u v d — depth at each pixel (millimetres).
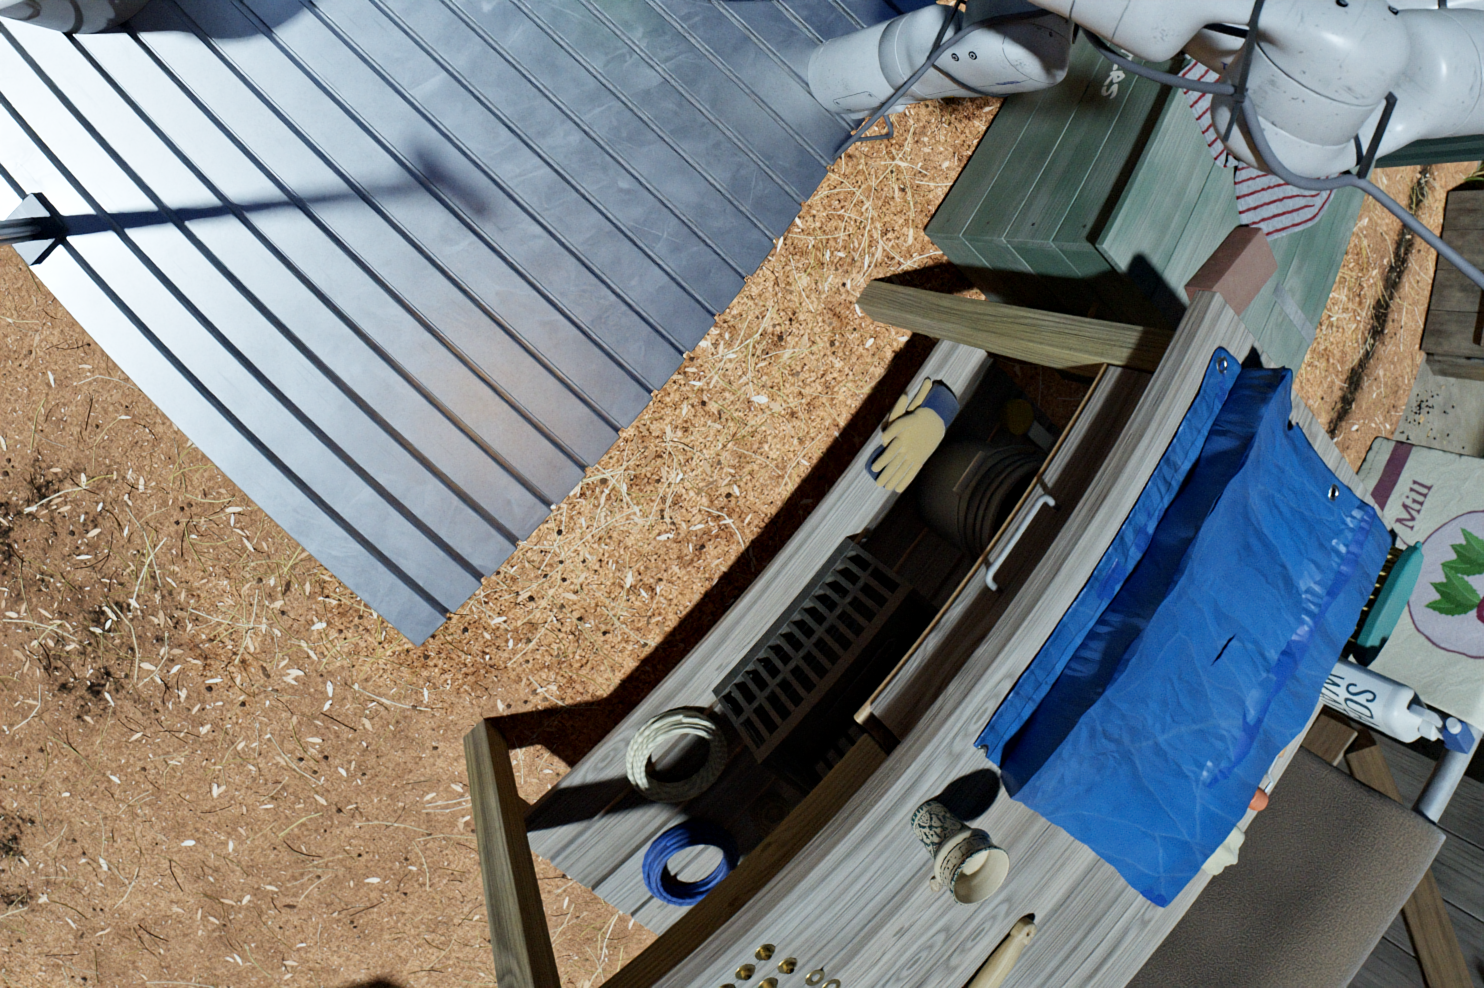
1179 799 542
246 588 1413
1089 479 760
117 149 816
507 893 887
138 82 833
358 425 750
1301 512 639
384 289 787
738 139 826
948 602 802
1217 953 497
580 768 1116
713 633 1180
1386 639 548
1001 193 1400
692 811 1086
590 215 802
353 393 769
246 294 793
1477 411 1383
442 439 747
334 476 737
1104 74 1344
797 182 810
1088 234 1099
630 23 852
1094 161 1208
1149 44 315
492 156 817
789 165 814
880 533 1215
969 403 1270
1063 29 515
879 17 855
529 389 759
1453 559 621
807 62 842
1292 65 249
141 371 761
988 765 614
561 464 740
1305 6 244
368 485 736
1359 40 223
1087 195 1165
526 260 791
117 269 786
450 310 779
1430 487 729
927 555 1200
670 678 1161
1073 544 684
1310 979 375
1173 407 711
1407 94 237
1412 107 234
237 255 791
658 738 1093
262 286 784
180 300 782
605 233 798
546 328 774
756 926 576
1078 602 655
